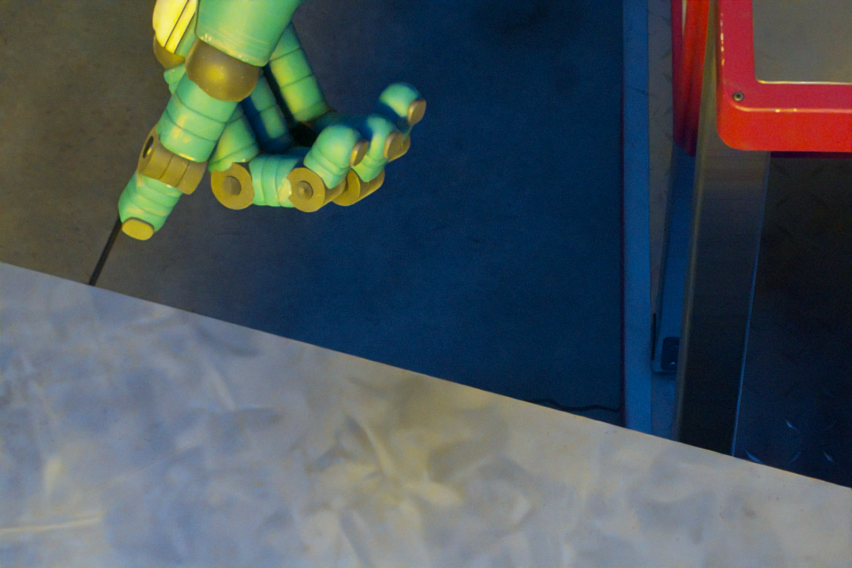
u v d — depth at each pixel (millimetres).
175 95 746
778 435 1788
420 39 2139
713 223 1308
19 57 2132
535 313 2014
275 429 977
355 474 968
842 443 1785
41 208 2062
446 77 2121
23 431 977
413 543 954
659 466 969
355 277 2030
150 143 754
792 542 954
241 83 736
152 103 2110
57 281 1009
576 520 959
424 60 2129
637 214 1875
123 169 2079
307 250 2042
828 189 1884
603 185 2070
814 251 1859
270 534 956
